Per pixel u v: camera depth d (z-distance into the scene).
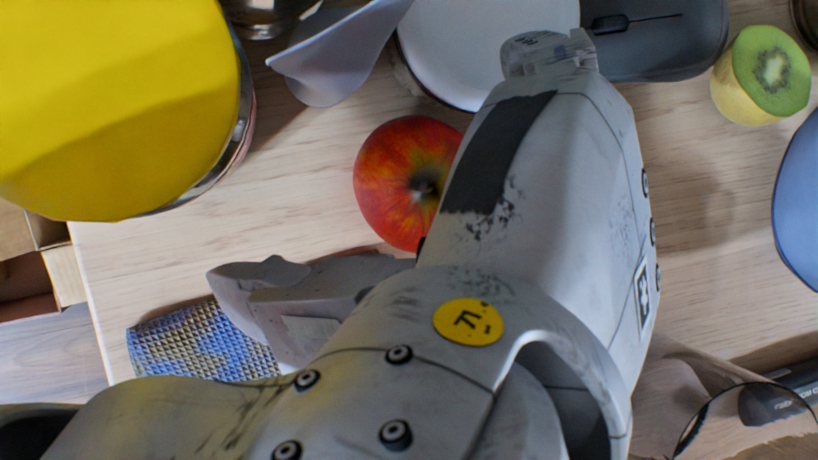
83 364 1.166
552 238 0.125
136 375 0.320
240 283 0.188
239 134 0.300
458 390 0.091
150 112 0.175
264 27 0.318
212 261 0.332
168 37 0.174
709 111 0.379
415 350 0.097
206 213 0.328
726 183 0.388
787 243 0.345
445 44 0.277
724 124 0.382
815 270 0.342
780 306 0.407
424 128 0.291
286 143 0.332
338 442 0.085
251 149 0.328
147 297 0.327
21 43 0.167
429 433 0.084
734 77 0.333
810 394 0.395
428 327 0.102
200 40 0.176
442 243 0.134
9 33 0.166
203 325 0.323
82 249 0.318
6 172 0.170
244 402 0.111
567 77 0.159
